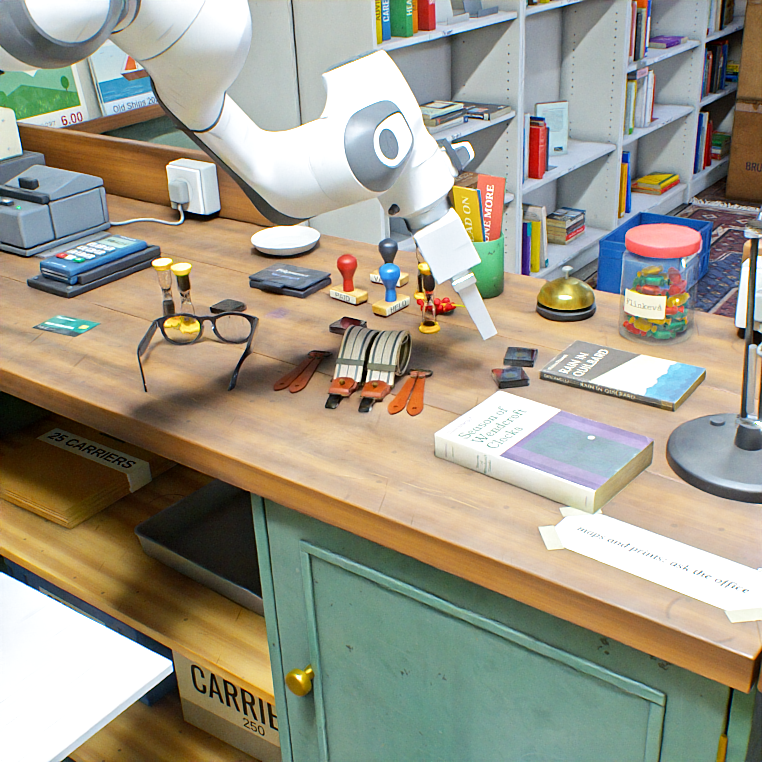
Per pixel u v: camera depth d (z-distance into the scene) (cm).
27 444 199.5
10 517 184.1
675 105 478.9
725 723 92.9
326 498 110.5
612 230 435.9
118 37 87.9
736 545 98.9
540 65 408.0
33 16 73.3
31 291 168.8
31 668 94.6
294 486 113.1
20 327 155.3
